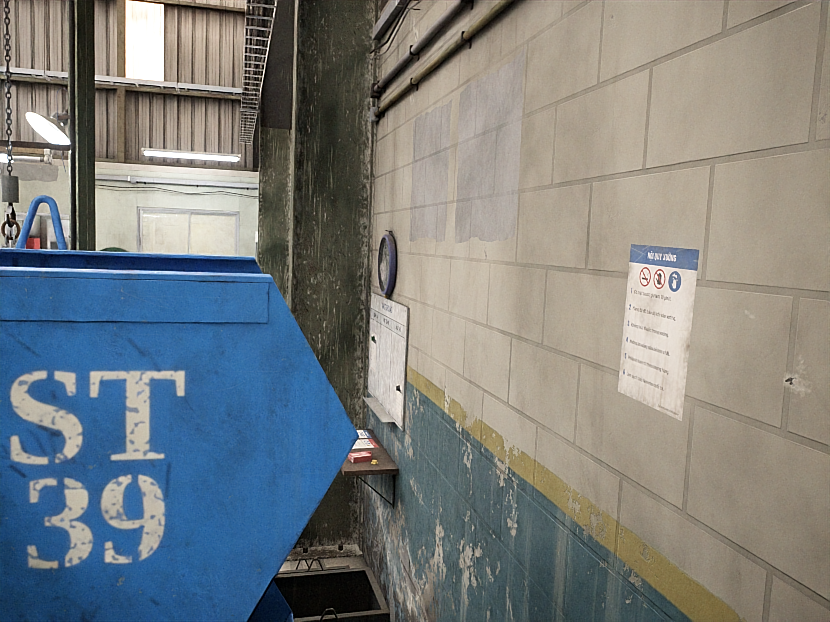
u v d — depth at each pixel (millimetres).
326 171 3930
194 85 8970
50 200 1242
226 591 688
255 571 693
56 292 619
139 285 635
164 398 653
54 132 5916
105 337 635
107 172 9597
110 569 658
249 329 666
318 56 3851
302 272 3958
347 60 3892
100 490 648
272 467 686
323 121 3896
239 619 694
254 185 10060
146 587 668
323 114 3892
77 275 622
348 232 3998
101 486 648
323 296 4002
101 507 650
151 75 12971
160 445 657
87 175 5752
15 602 640
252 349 669
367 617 2059
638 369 1332
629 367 1362
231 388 668
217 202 9997
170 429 658
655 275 1283
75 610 654
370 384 3872
